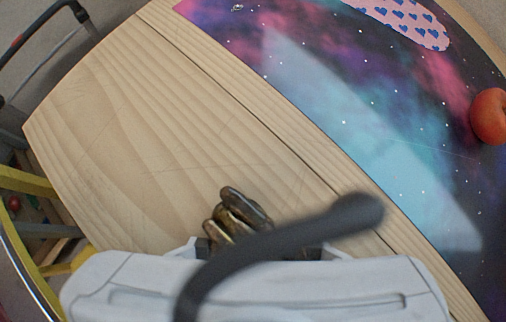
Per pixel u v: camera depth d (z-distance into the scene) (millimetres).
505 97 193
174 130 244
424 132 242
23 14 535
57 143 242
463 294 208
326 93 249
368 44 262
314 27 265
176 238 225
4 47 552
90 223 227
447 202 227
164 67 257
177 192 233
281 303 123
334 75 253
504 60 270
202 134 243
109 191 233
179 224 227
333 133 241
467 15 284
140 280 134
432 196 229
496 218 222
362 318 105
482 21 276
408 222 226
